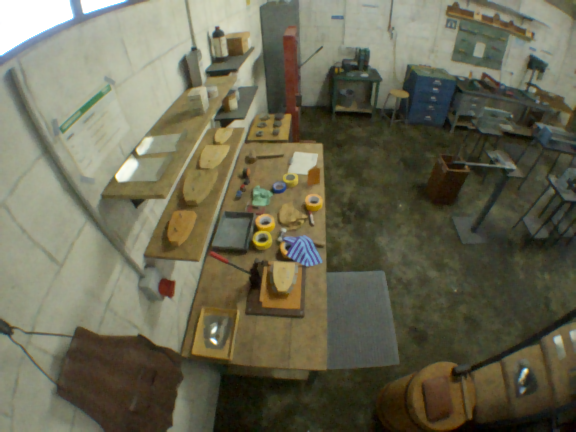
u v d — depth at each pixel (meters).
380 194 3.183
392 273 2.442
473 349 1.852
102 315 0.706
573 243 2.466
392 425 1.403
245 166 2.236
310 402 1.703
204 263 1.637
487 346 1.846
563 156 3.877
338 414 1.629
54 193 0.536
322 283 1.484
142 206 0.970
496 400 1.168
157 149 0.869
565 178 1.916
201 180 1.217
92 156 0.675
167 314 1.141
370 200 3.117
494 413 1.112
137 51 0.820
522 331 1.870
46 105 0.473
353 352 1.951
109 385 0.586
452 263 2.468
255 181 2.098
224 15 1.690
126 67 0.777
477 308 2.107
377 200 3.114
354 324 2.116
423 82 3.739
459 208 2.985
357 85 4.497
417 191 3.205
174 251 0.982
